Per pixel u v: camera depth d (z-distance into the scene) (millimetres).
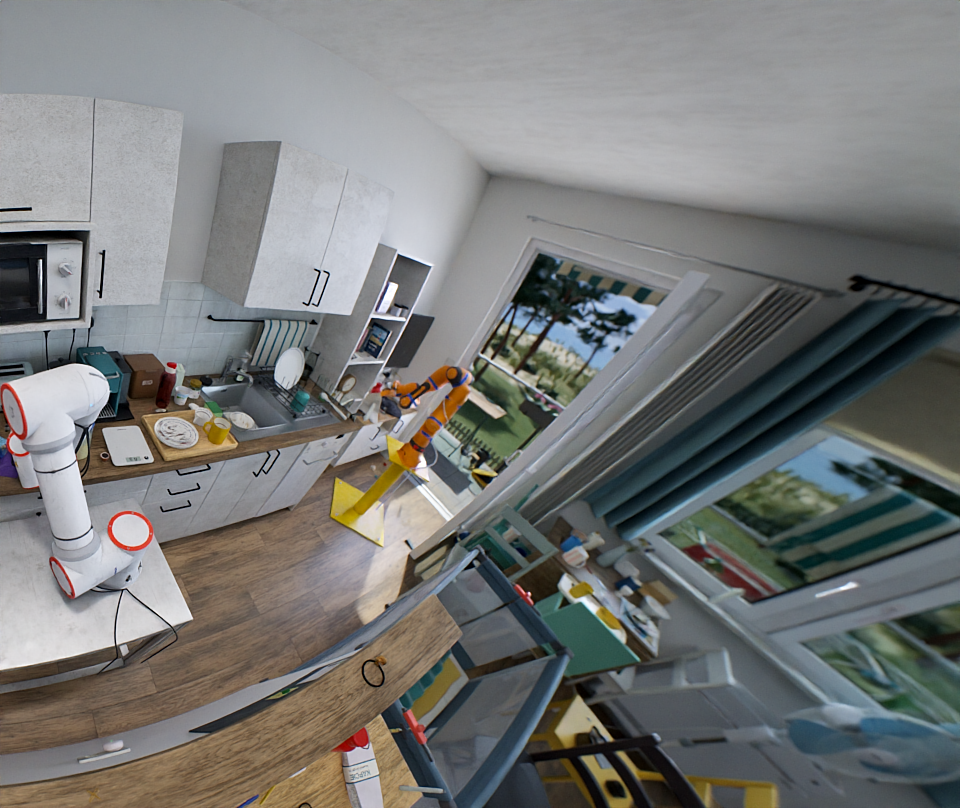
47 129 680
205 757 350
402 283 1322
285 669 1193
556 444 863
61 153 728
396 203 1124
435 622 418
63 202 820
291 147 729
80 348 1469
